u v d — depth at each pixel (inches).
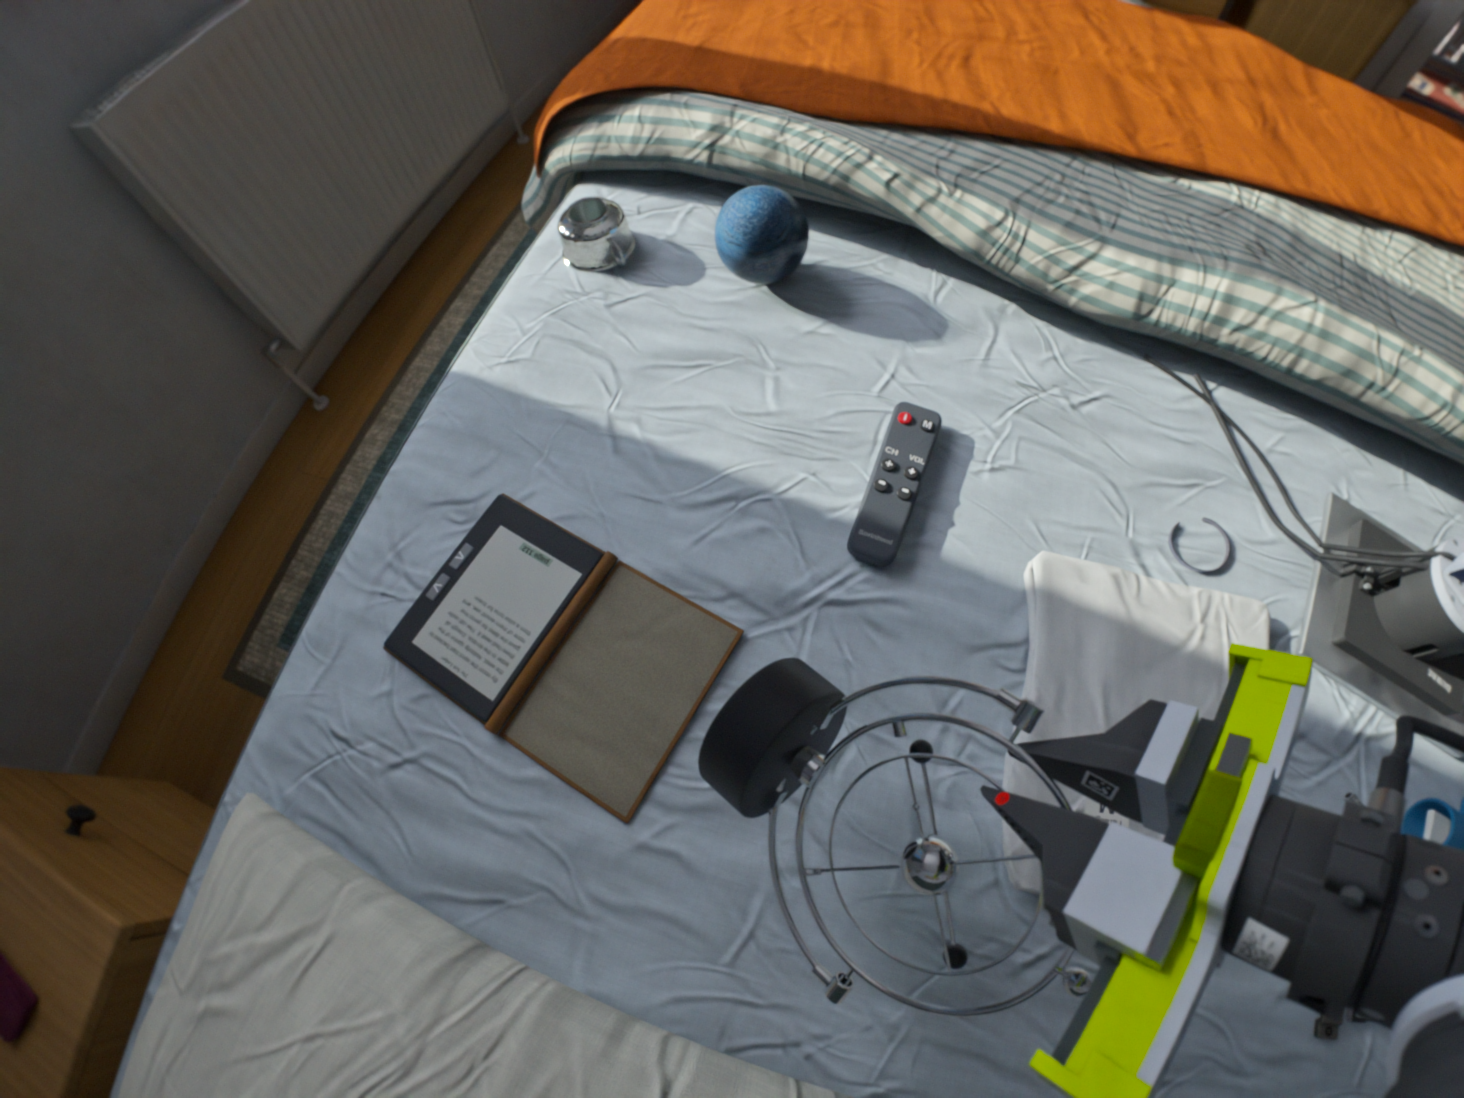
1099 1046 5.75
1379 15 48.78
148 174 28.87
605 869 15.57
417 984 11.28
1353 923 4.86
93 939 15.00
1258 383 22.29
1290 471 20.60
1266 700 7.96
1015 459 20.76
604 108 25.34
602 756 16.68
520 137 64.70
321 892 12.43
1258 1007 13.57
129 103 26.18
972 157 23.99
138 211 31.35
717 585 18.99
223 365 41.15
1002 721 17.11
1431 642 15.63
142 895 17.84
